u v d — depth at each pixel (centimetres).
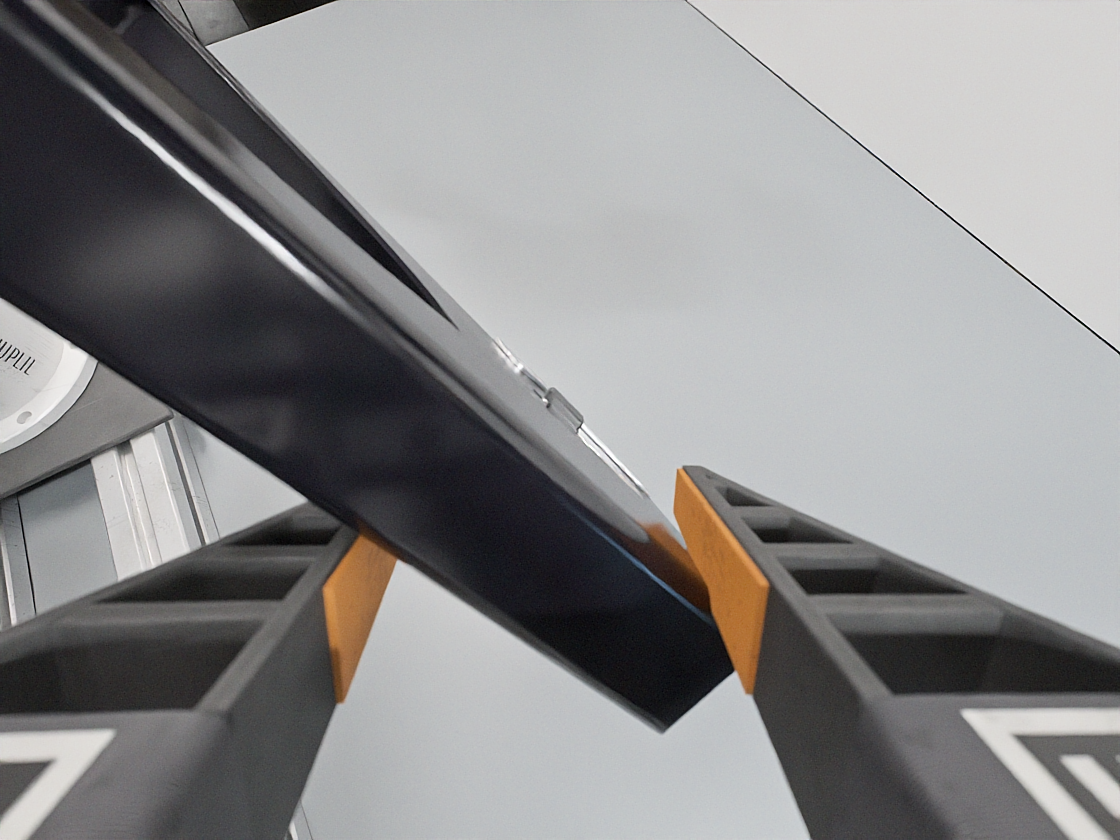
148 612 6.0
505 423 7.2
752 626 7.3
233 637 6.0
